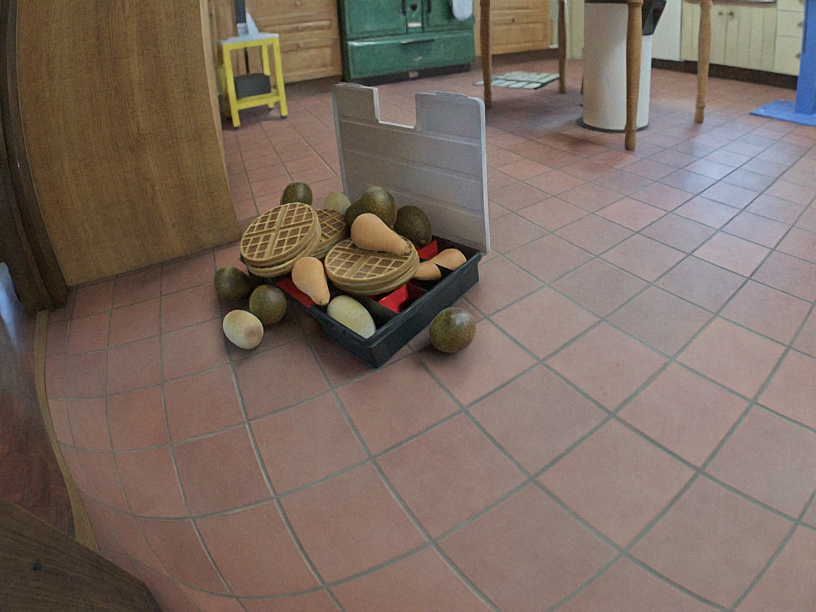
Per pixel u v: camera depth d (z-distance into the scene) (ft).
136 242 2.423
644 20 5.645
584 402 1.848
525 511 1.285
